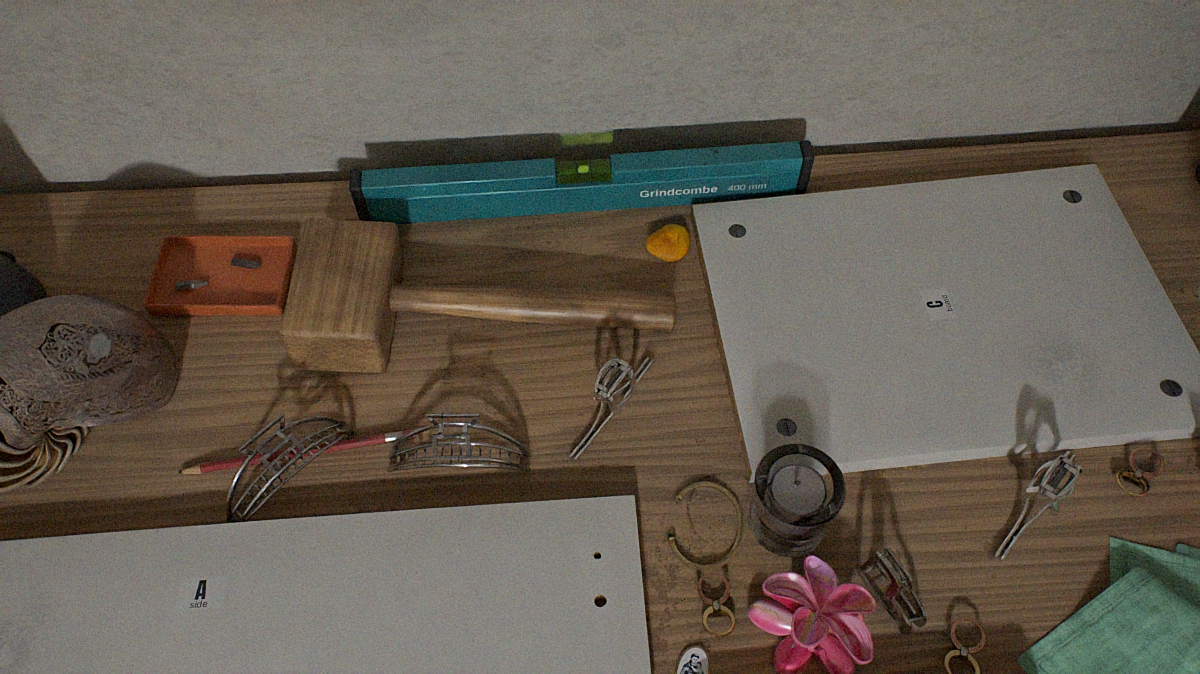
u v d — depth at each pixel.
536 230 0.870
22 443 0.679
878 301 0.804
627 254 0.855
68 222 0.876
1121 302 0.802
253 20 0.780
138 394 0.740
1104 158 0.911
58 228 0.872
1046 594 0.691
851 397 0.755
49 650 0.657
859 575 0.698
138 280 0.842
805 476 0.678
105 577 0.683
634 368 0.792
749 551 0.708
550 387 0.782
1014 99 0.908
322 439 0.721
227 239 0.850
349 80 0.835
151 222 0.876
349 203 0.888
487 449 0.753
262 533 0.698
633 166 0.843
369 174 0.839
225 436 0.760
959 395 0.756
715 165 0.844
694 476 0.740
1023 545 0.710
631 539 0.694
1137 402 0.752
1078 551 0.708
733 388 0.760
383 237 0.794
